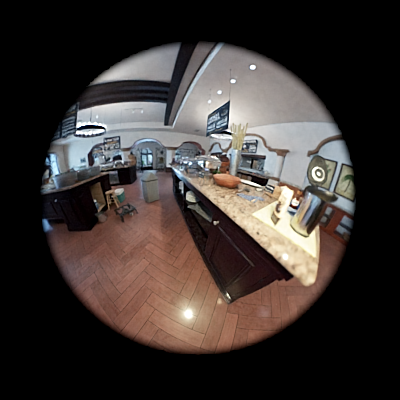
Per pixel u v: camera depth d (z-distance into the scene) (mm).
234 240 506
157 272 764
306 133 1481
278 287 533
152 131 5459
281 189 638
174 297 550
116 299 360
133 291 500
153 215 1758
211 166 1150
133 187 3293
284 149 2405
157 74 1099
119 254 823
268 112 1935
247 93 1422
